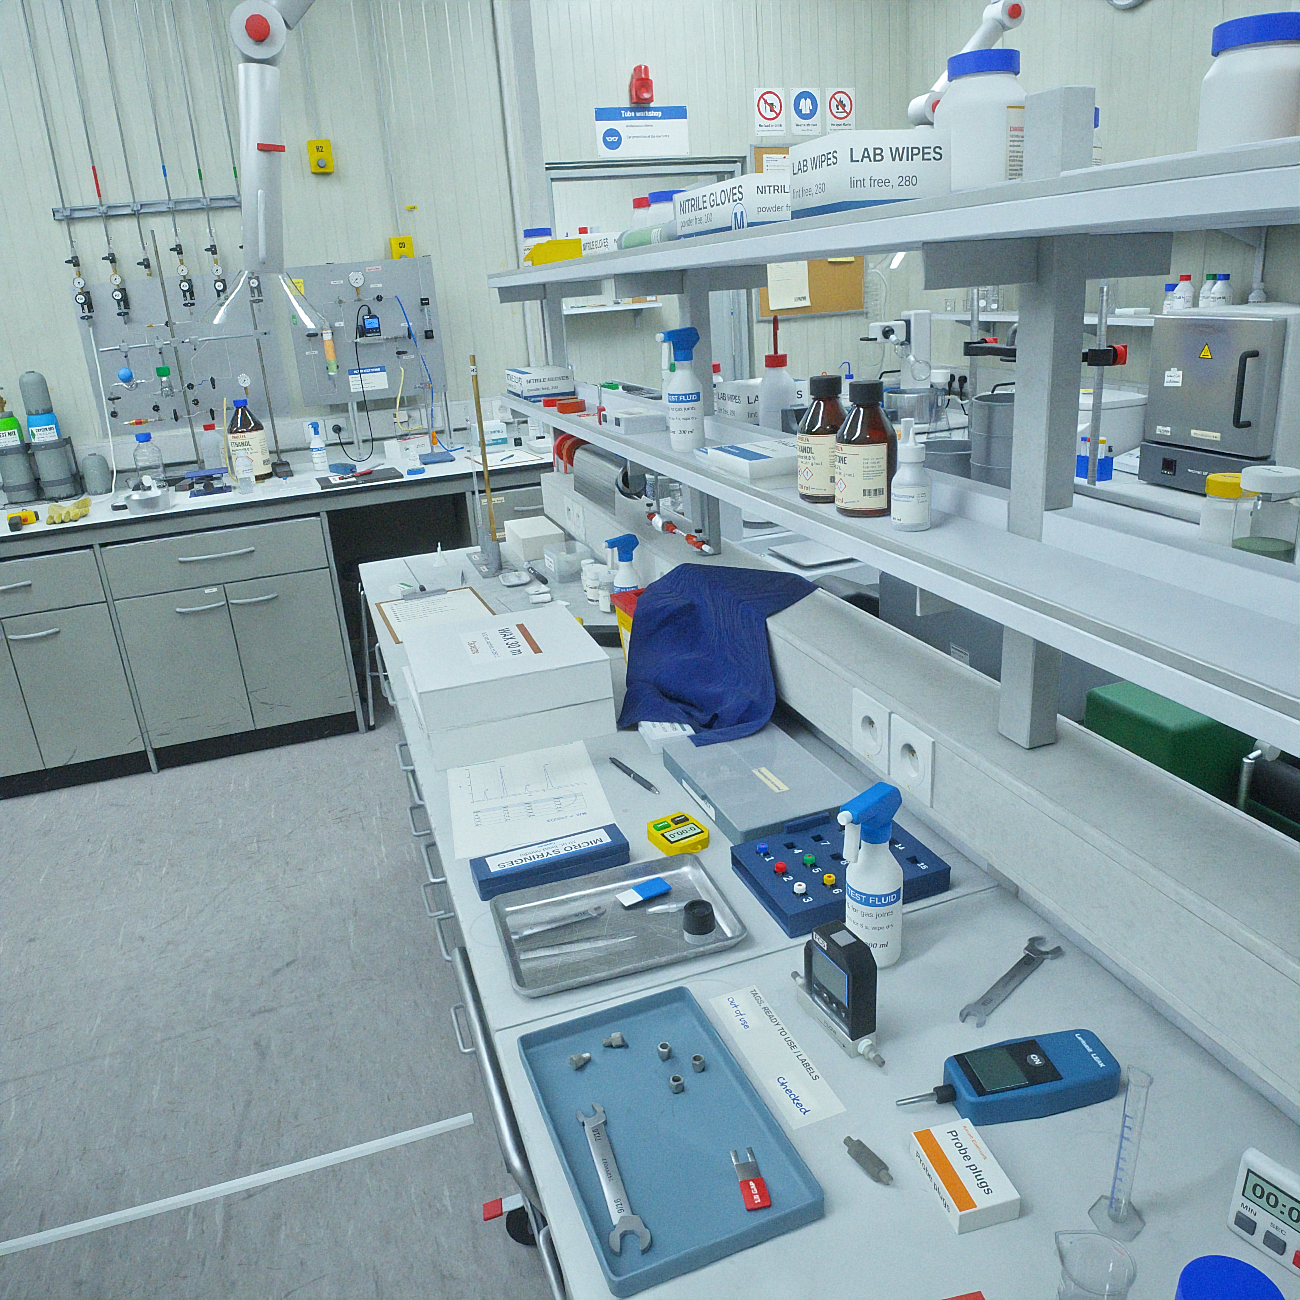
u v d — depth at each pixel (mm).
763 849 1142
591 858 1186
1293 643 670
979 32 3255
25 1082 2157
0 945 2661
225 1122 2023
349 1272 1681
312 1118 2022
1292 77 715
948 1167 736
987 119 1024
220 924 2701
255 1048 2229
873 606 1753
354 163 3930
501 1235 1736
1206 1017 780
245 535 3484
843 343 4860
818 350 4829
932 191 966
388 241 4061
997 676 1416
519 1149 1131
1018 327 929
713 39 4229
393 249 4031
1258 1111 783
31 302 3707
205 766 3667
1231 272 3168
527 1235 1700
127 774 3633
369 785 3434
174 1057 2214
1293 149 500
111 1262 1716
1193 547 798
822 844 1159
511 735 1502
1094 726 1106
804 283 4690
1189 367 2696
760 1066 879
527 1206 1586
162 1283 1673
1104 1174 742
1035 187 684
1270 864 808
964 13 4121
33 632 3348
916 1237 707
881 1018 925
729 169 4423
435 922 1774
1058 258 868
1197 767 1028
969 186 1053
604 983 1002
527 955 1043
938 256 854
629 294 1670
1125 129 3456
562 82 4088
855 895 969
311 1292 1647
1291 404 2516
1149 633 708
